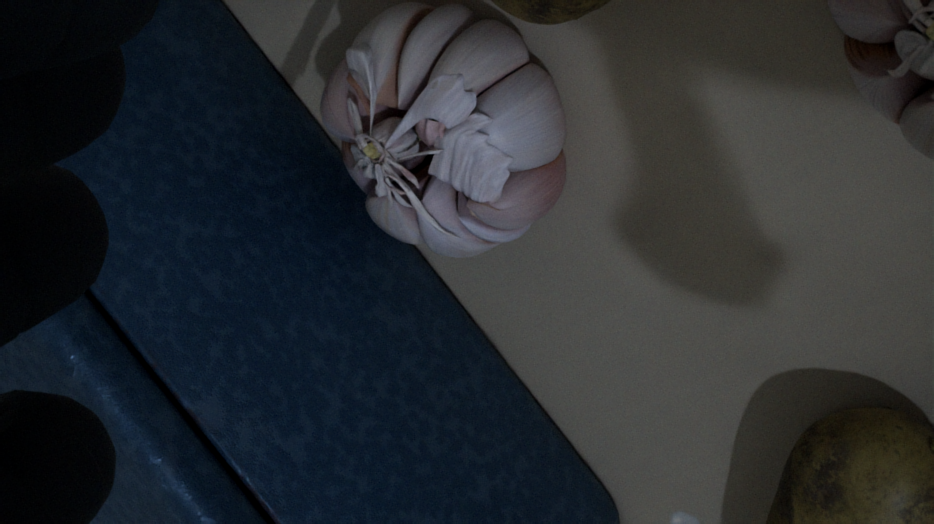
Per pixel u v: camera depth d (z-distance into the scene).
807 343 0.303
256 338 0.312
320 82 0.348
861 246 0.284
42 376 0.290
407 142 0.303
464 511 0.325
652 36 0.289
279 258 0.325
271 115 0.343
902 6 0.226
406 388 0.330
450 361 0.342
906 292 0.283
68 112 0.087
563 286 0.334
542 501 0.340
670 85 0.292
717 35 0.280
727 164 0.293
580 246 0.326
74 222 0.101
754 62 0.278
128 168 0.311
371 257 0.342
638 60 0.293
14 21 0.062
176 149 0.321
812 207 0.286
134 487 0.290
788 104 0.279
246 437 0.299
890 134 0.269
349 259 0.337
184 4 0.342
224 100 0.336
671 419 0.335
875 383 0.298
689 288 0.314
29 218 0.099
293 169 0.339
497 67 0.290
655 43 0.289
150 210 0.310
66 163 0.302
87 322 0.287
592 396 0.346
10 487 0.101
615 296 0.327
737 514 0.337
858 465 0.279
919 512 0.277
